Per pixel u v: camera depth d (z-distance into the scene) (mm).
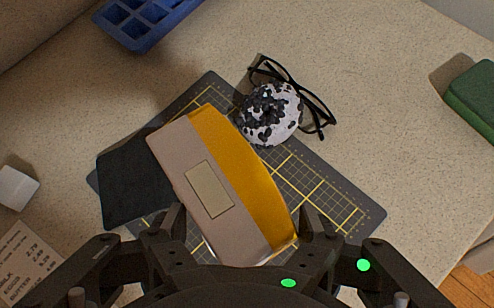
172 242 155
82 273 141
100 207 499
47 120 561
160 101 554
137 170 491
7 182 493
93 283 147
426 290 136
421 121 500
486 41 538
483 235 976
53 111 567
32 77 596
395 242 444
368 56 548
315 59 555
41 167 532
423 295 133
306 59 557
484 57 528
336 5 590
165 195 472
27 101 579
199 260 456
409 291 135
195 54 581
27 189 502
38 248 485
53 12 600
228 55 574
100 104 563
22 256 483
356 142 498
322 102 498
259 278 143
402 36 555
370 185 474
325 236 176
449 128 492
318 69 548
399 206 460
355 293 427
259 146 486
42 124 560
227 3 614
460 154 477
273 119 472
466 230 441
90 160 528
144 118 546
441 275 425
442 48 541
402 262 155
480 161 471
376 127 503
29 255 483
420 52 542
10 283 471
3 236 497
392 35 558
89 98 569
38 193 516
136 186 484
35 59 610
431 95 513
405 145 490
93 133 545
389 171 478
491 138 471
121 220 475
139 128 540
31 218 503
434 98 511
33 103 576
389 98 518
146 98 559
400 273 147
